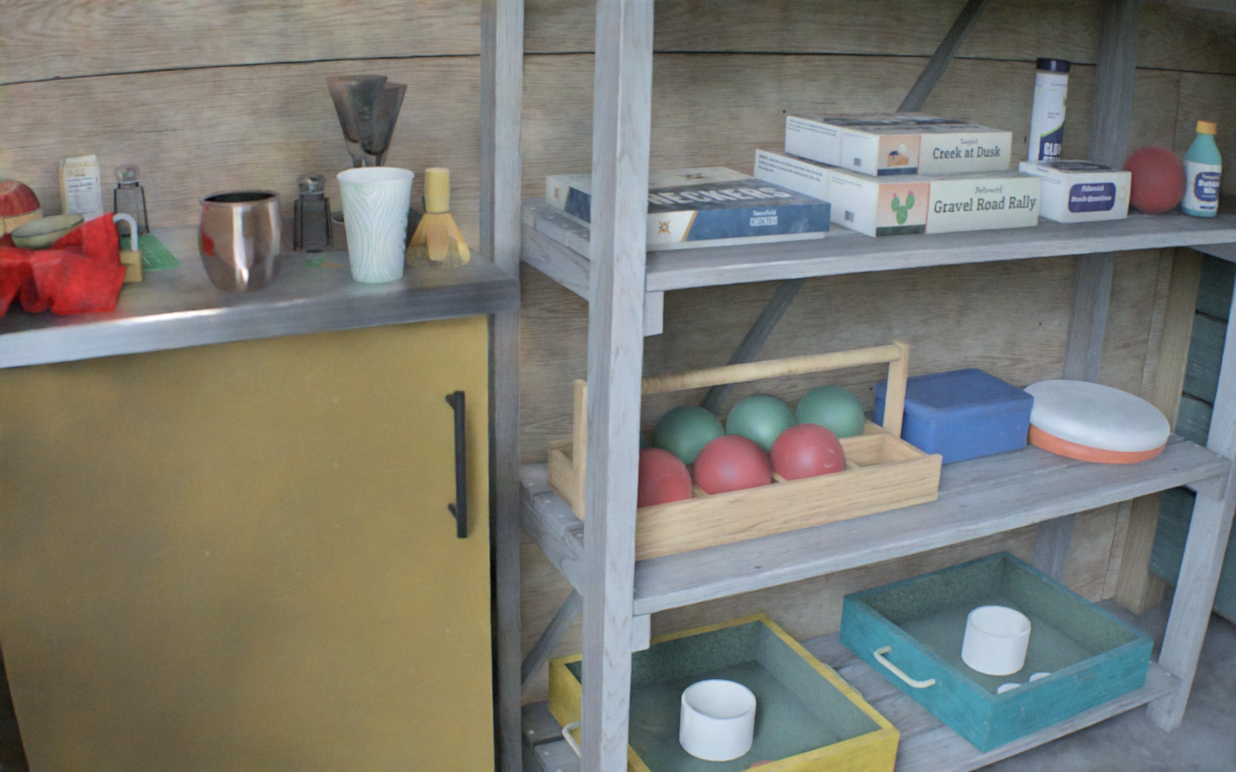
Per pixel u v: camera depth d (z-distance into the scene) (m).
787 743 1.908
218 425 1.250
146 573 1.262
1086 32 2.109
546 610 1.990
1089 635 2.166
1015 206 1.659
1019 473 1.887
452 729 1.491
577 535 1.654
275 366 1.257
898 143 1.587
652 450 1.626
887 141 1.578
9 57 1.394
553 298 1.824
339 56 1.580
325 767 1.430
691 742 1.872
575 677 1.989
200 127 1.530
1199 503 2.030
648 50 1.277
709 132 1.848
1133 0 2.038
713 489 1.651
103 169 1.491
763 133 1.888
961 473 1.883
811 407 1.863
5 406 1.144
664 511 1.580
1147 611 2.571
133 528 1.241
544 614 1.990
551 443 1.769
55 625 1.232
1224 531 2.004
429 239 1.364
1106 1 2.078
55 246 1.268
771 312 1.970
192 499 1.261
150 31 1.463
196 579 1.289
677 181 1.641
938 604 2.306
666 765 1.849
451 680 1.468
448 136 1.679
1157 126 2.257
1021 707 1.911
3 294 1.201
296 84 1.567
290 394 1.274
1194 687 2.275
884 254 1.491
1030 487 1.836
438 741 1.488
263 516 1.301
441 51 1.637
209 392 1.235
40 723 1.255
